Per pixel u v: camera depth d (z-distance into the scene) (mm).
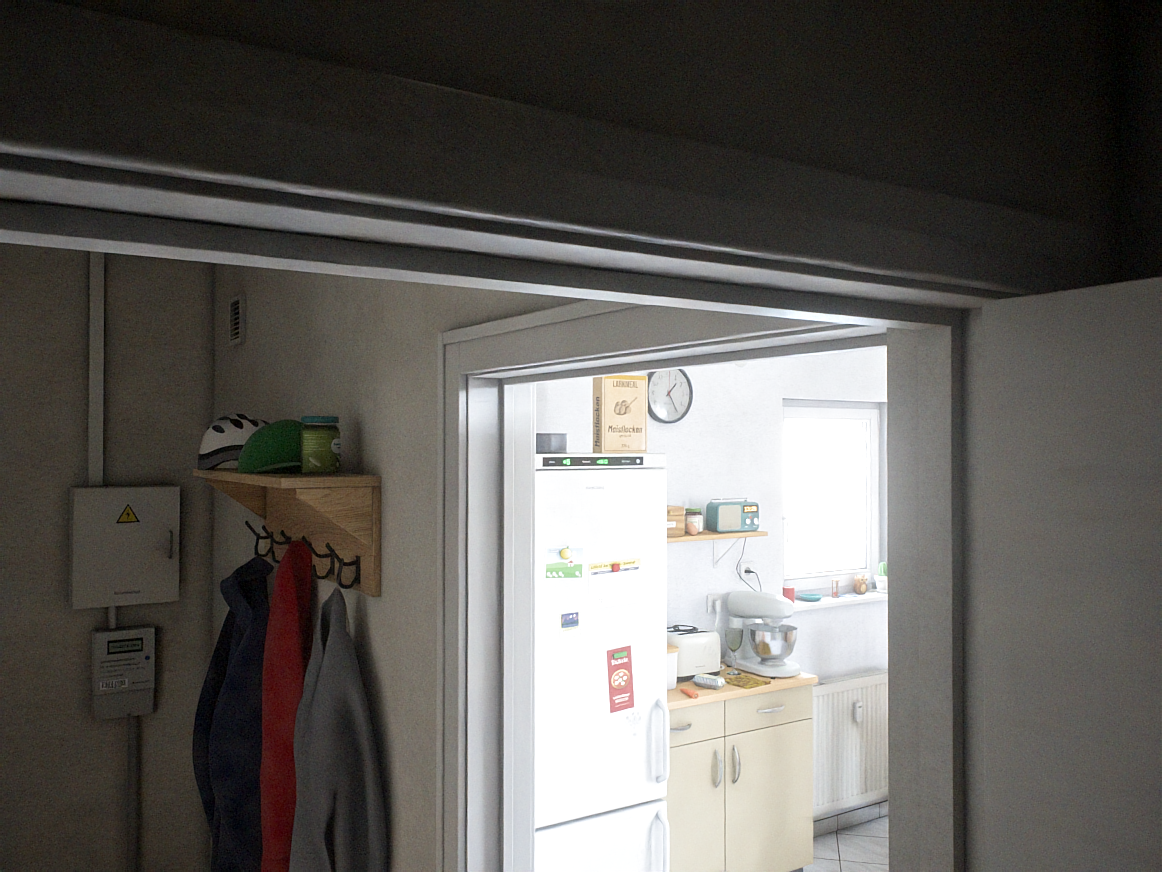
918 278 585
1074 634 563
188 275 3164
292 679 2177
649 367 1287
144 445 3087
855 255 545
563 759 3112
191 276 3169
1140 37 698
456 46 423
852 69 557
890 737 731
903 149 580
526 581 1660
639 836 3269
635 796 3262
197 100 354
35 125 329
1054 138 664
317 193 387
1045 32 660
